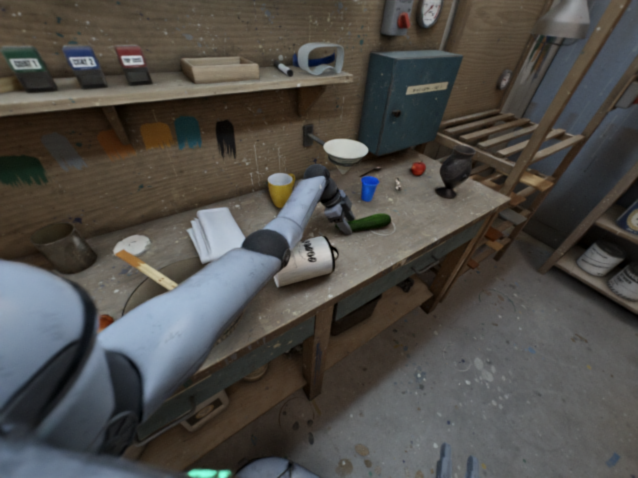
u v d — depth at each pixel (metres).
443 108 1.229
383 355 1.519
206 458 1.138
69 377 0.154
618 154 1.788
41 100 0.483
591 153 1.894
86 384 0.159
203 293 0.339
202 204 0.974
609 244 1.861
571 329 1.722
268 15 0.752
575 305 1.869
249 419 1.093
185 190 0.908
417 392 1.385
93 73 0.539
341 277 0.770
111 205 0.805
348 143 0.942
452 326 1.685
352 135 1.195
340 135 1.156
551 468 1.185
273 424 1.243
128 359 0.258
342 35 0.905
